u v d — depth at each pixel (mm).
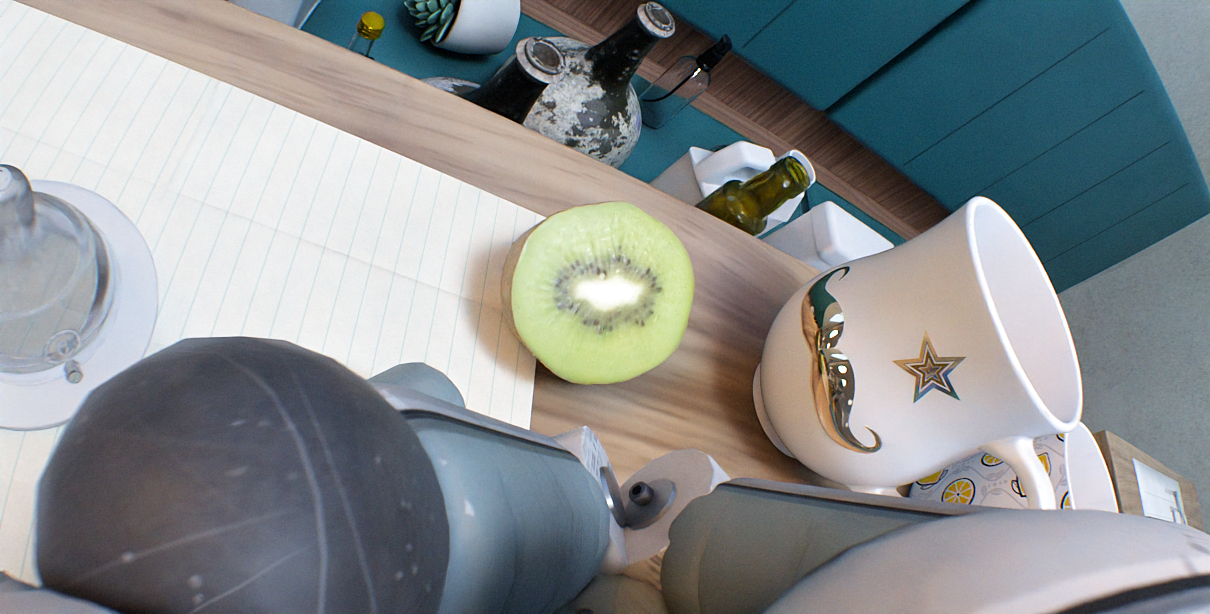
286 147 181
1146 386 1310
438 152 216
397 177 202
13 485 108
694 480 73
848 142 1078
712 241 288
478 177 223
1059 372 216
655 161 757
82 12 152
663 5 788
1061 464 243
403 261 192
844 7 782
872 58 853
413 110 216
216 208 162
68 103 142
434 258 199
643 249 195
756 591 54
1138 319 1366
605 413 217
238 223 164
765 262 306
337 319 173
